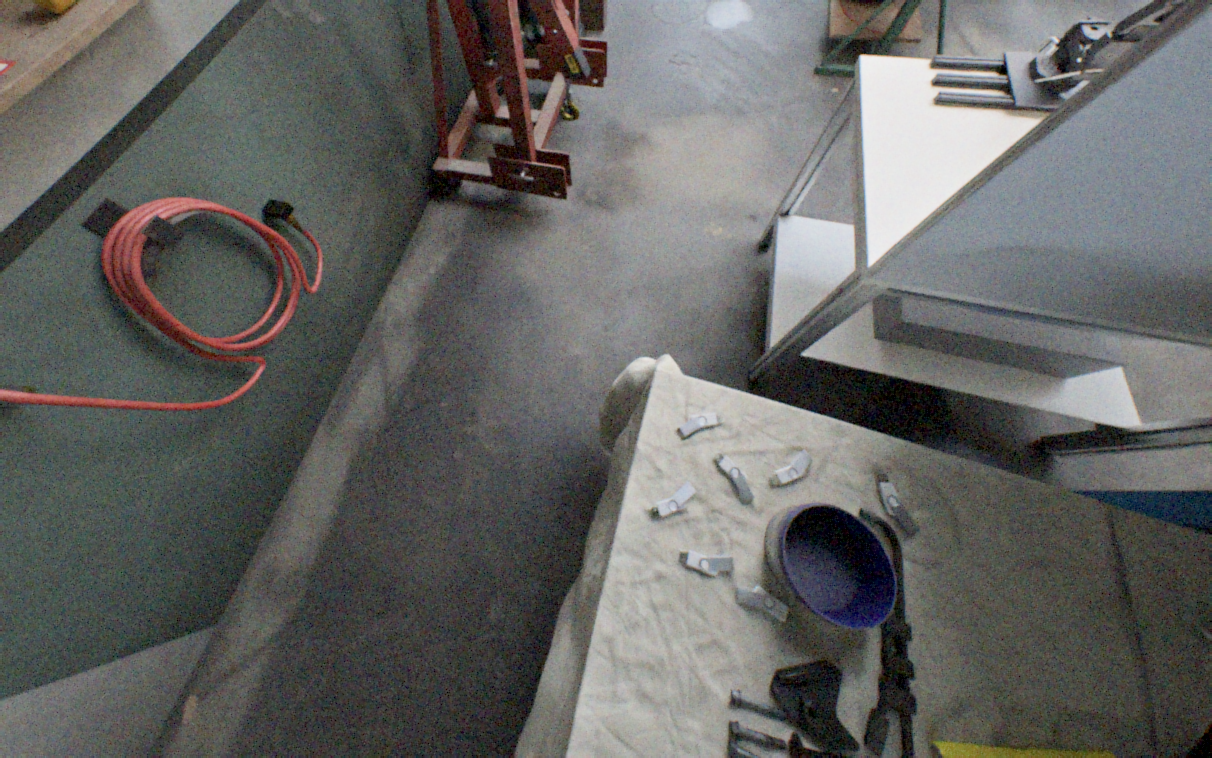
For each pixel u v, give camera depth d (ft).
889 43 6.416
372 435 5.054
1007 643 1.923
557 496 4.585
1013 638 1.929
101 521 3.180
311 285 4.600
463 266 6.007
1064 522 2.091
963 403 4.657
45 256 2.601
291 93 3.914
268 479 4.563
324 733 3.919
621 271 5.752
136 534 3.425
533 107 7.329
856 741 1.799
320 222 4.549
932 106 3.181
